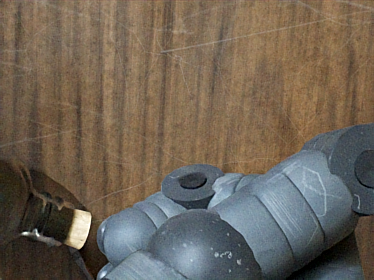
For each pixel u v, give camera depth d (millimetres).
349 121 458
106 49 424
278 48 439
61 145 436
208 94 440
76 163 440
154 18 423
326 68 447
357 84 452
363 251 486
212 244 184
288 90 447
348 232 198
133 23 422
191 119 443
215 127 447
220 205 194
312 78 447
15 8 410
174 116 441
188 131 445
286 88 446
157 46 428
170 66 432
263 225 189
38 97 426
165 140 444
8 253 450
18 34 414
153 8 421
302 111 452
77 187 444
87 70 425
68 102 429
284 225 190
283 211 190
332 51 444
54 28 416
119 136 439
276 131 453
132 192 450
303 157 196
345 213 194
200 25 428
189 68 434
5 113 425
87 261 459
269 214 190
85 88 428
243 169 457
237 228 188
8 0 408
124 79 430
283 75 444
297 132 455
